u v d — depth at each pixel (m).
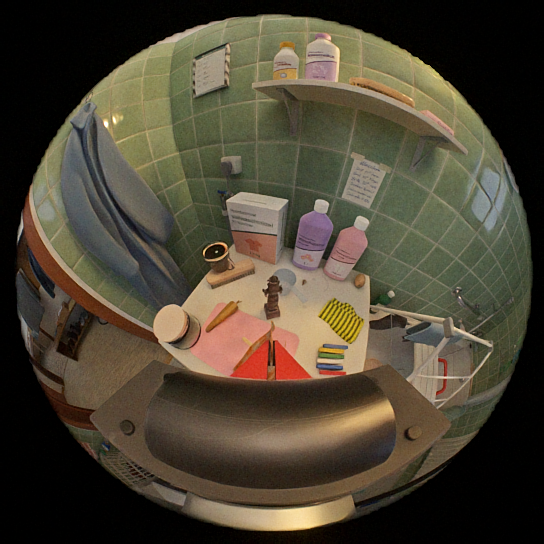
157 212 0.450
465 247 0.235
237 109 0.273
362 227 0.315
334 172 0.356
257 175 0.464
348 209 0.428
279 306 0.420
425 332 0.270
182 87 0.178
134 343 0.937
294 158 0.370
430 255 0.363
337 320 0.382
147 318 0.613
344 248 0.379
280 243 0.483
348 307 0.418
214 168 0.489
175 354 0.307
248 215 0.394
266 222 0.389
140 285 0.472
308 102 0.213
